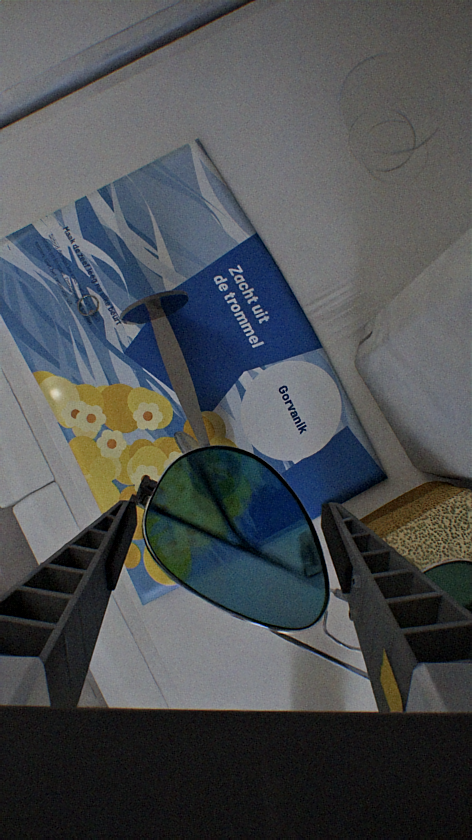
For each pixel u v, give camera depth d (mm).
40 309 357
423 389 255
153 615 344
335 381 348
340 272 358
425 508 274
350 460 345
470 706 68
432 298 207
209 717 55
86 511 350
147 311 326
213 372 352
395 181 362
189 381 327
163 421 351
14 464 354
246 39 372
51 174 367
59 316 356
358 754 51
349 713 56
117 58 379
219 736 53
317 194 362
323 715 56
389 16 371
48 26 376
